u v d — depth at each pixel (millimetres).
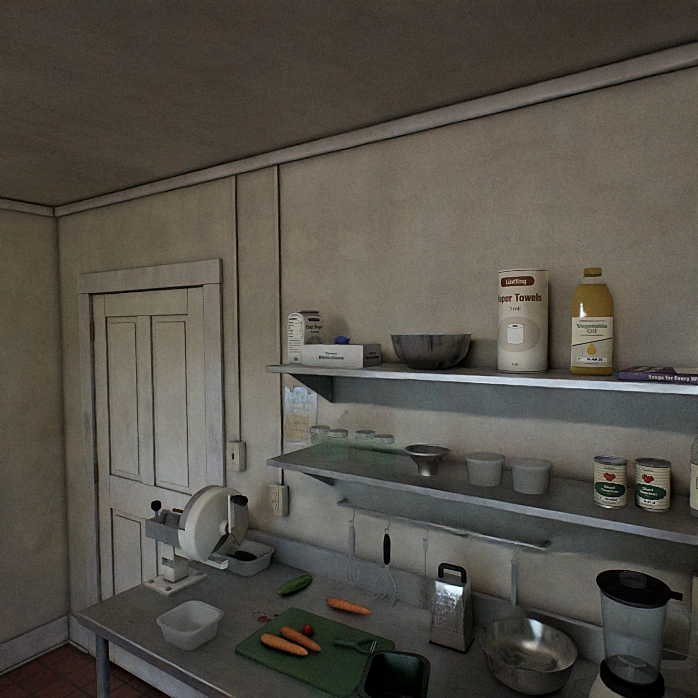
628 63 1411
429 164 1775
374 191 1898
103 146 2064
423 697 1214
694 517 1245
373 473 1644
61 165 2298
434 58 1409
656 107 1405
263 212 2200
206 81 1529
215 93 1608
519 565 1659
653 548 1450
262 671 1483
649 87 1412
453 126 1723
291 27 1258
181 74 1486
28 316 2984
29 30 1261
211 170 2320
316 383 1955
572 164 1527
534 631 1531
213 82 1536
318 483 2094
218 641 1627
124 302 2768
